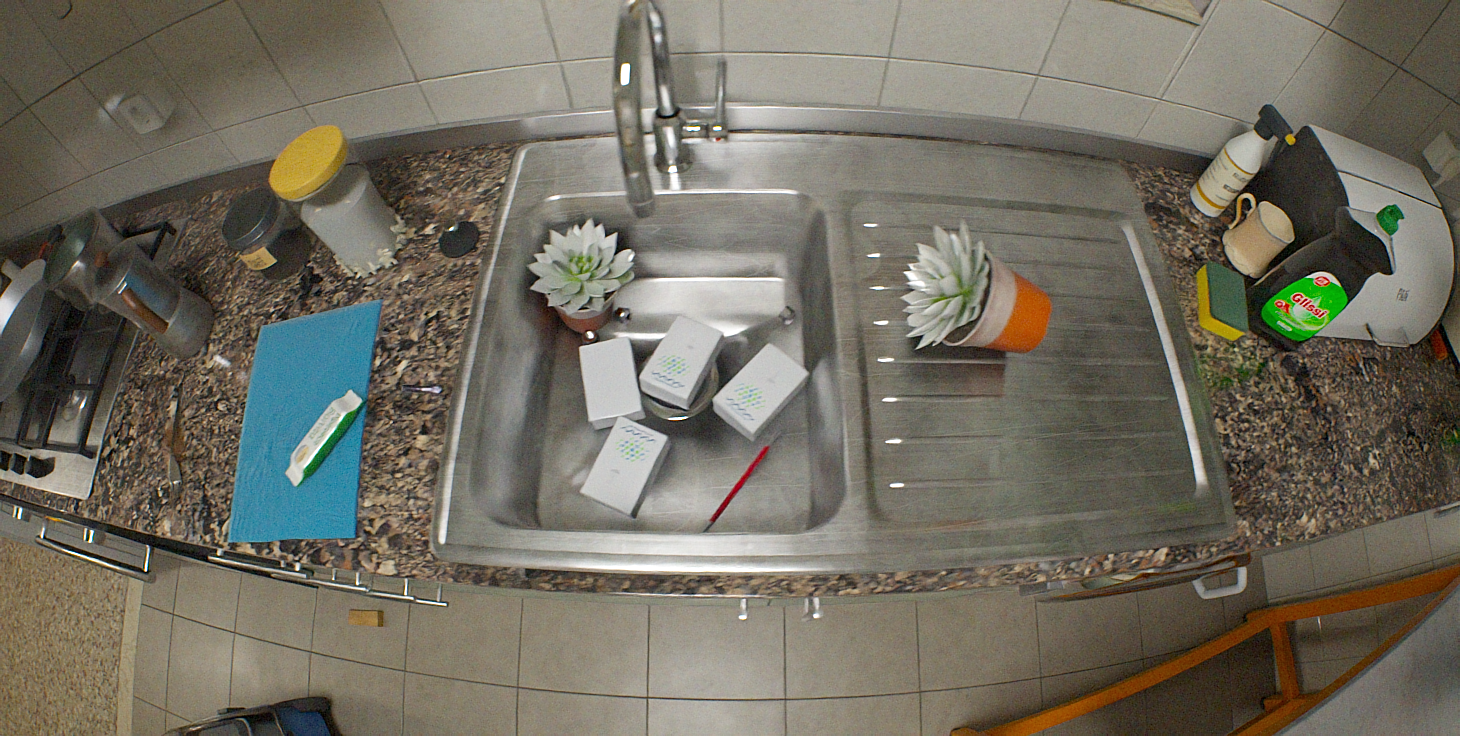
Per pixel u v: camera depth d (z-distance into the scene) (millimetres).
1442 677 489
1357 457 570
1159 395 607
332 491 548
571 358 806
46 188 627
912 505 561
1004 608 1354
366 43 581
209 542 519
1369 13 428
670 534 543
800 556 535
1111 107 689
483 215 697
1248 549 529
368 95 658
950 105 721
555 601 1357
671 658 1310
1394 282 553
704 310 837
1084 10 558
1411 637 526
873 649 1321
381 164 744
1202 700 1223
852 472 568
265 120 656
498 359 633
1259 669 1241
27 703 1011
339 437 567
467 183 721
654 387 755
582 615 1346
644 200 497
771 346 779
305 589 1331
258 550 520
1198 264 686
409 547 532
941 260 547
